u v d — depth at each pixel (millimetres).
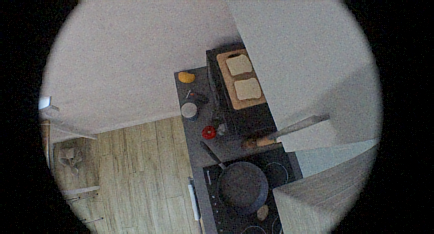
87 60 714
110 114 1405
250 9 358
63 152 1562
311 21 191
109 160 1692
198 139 881
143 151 1732
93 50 669
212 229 730
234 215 748
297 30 224
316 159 675
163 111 1668
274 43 299
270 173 815
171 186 1614
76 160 1626
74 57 664
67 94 919
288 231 91
